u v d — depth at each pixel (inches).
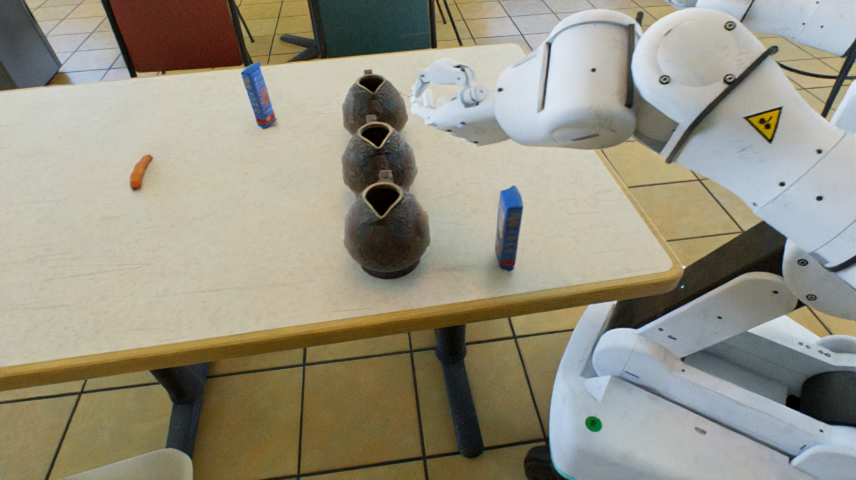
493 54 43.00
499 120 17.65
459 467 46.11
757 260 26.76
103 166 32.29
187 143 34.01
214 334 22.44
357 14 54.15
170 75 41.78
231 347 22.18
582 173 30.40
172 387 47.40
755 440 33.06
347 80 40.13
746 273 27.50
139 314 23.37
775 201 13.46
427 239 23.84
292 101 37.86
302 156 32.49
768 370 36.91
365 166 26.17
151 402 51.65
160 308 23.60
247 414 50.46
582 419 33.92
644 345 34.01
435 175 30.62
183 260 25.88
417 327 23.41
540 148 32.45
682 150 15.03
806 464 30.40
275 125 35.39
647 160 80.31
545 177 30.20
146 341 22.25
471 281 24.34
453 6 133.06
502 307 23.39
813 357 34.03
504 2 134.43
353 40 55.61
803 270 23.74
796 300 26.44
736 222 69.27
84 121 36.58
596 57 14.73
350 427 49.21
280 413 50.46
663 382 34.45
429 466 46.25
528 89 16.56
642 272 24.46
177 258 26.00
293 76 40.93
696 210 71.22
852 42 26.05
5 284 24.96
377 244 22.27
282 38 118.38
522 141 17.75
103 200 29.70
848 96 23.71
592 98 14.53
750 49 13.19
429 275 24.70
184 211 28.76
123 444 48.45
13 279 25.20
